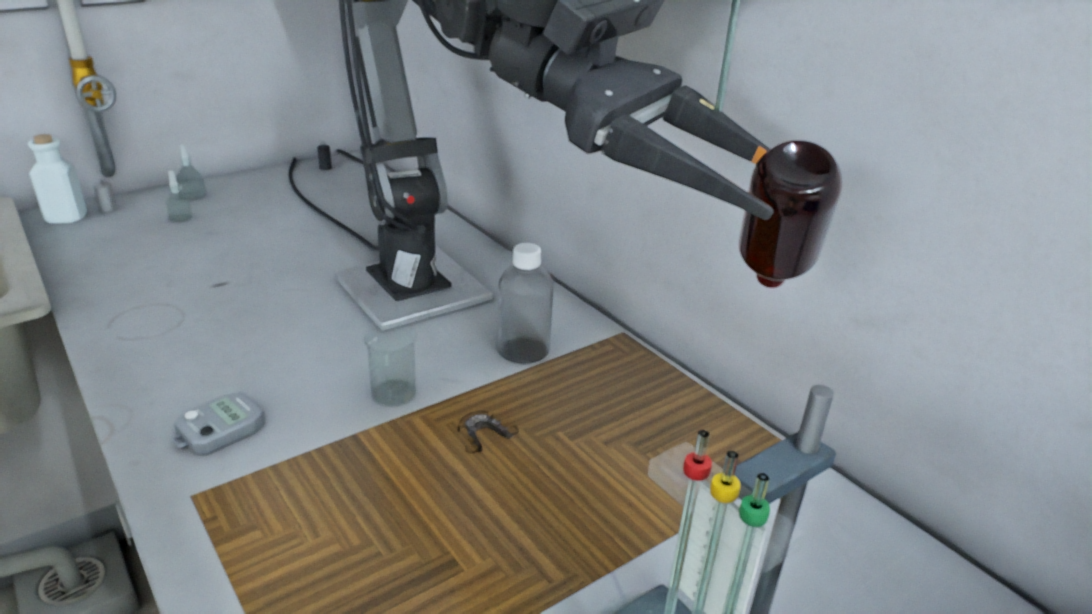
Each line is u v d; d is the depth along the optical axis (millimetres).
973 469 650
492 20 647
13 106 1150
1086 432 569
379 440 769
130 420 784
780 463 413
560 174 1011
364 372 868
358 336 930
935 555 666
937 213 615
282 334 929
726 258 813
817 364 754
